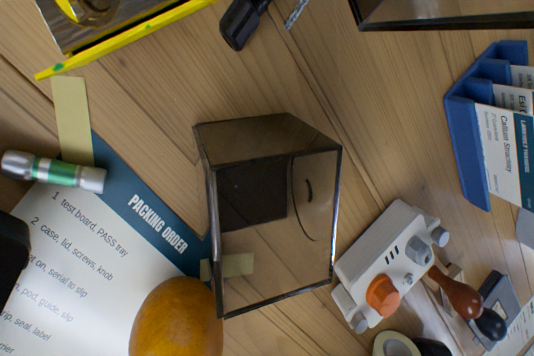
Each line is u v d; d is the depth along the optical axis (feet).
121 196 0.642
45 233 0.610
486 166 0.950
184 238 0.728
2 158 0.511
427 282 1.072
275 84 0.692
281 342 0.976
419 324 1.253
